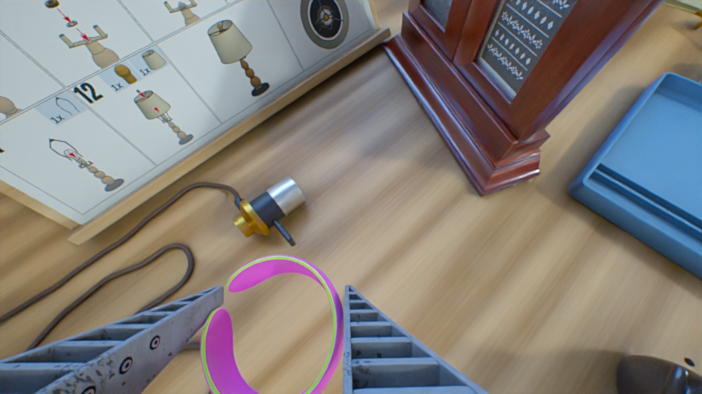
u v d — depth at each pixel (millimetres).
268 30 263
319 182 250
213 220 240
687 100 253
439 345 177
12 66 177
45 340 201
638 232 193
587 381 161
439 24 245
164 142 246
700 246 189
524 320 180
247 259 219
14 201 271
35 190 207
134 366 78
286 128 287
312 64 303
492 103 207
